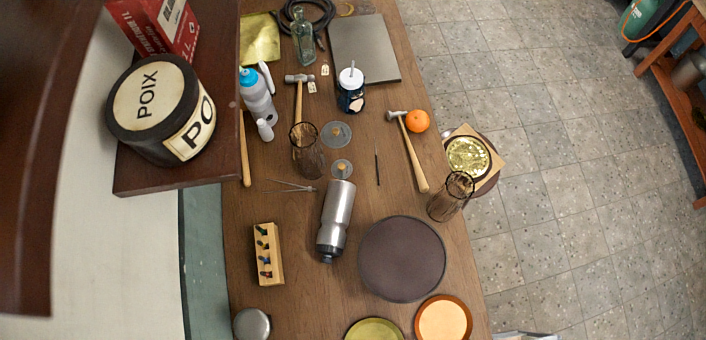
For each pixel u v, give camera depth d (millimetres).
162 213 581
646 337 1477
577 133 1997
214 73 512
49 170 120
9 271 89
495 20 2364
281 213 912
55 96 128
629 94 2141
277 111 1036
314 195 933
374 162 974
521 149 1946
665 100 2138
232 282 836
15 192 102
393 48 1139
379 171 963
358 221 907
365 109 1041
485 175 1308
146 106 381
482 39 2280
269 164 968
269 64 1108
